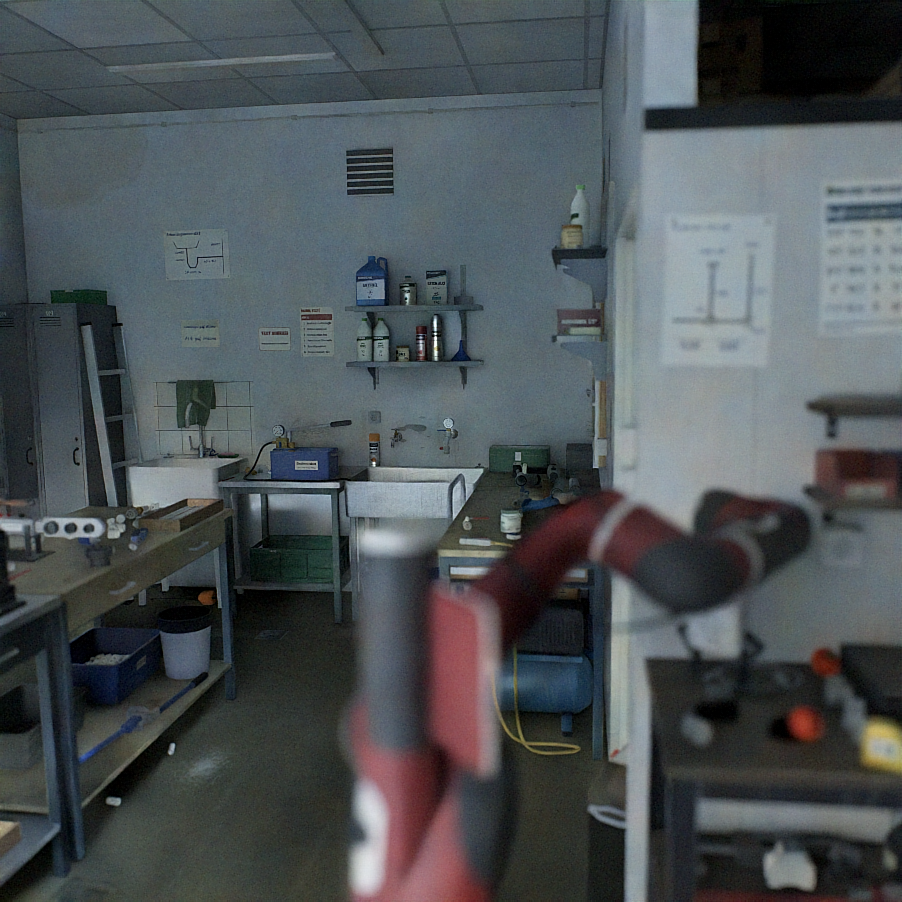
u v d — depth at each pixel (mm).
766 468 1779
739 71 2699
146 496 5122
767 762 1389
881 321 1712
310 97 5069
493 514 3878
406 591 846
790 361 1747
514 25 3931
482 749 803
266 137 5244
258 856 2692
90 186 5434
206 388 5416
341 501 5467
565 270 3609
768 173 1708
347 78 4708
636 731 1887
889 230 1689
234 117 5255
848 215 1696
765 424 1769
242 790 3092
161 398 5542
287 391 5425
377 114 5122
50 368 5136
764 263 1728
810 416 1755
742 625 1553
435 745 885
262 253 5337
